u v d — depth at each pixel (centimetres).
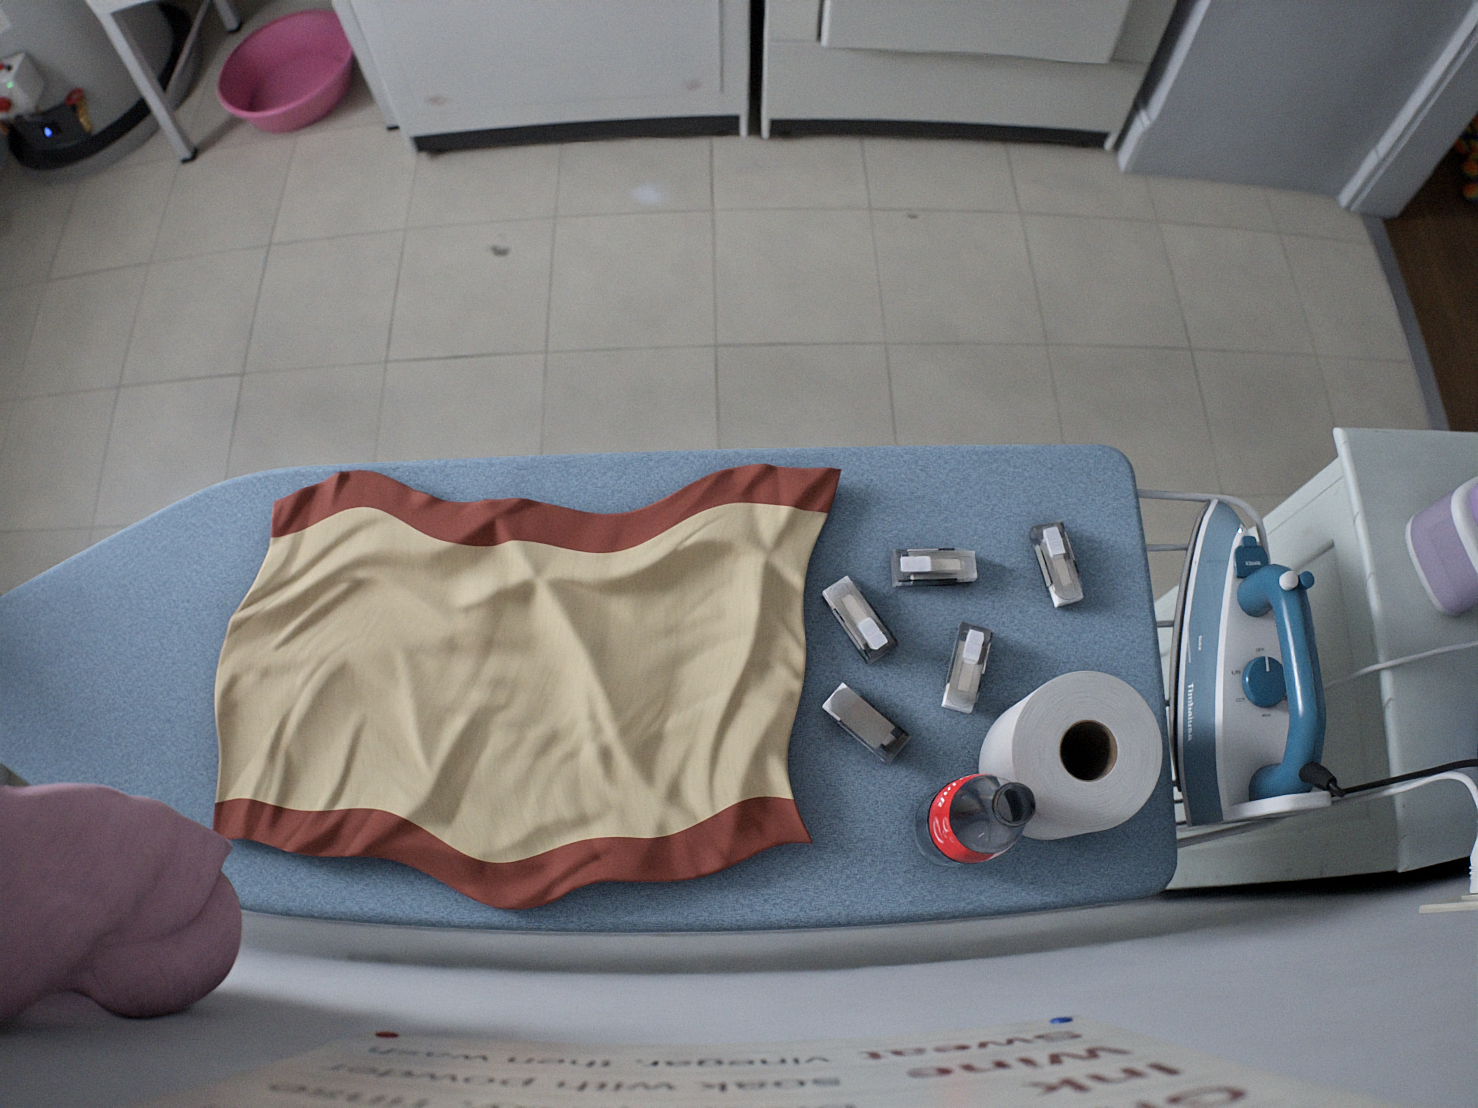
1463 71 148.3
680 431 181.5
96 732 77.3
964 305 189.3
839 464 84.2
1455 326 189.8
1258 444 180.2
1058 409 182.4
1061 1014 41.4
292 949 82.9
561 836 73.9
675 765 75.2
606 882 74.0
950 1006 48.5
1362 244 196.1
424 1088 28.2
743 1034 43.1
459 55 170.7
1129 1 153.5
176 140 197.7
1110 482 83.5
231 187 202.2
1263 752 71.5
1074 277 191.5
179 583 81.5
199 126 209.0
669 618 79.1
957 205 196.8
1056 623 79.8
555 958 92.4
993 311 188.9
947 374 184.6
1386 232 197.5
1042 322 188.2
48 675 78.8
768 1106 26.9
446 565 80.3
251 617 78.6
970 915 73.3
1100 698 68.0
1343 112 172.4
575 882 72.1
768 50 174.0
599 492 83.6
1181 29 163.5
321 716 76.7
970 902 73.1
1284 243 195.3
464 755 75.8
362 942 101.5
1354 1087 19.5
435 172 201.1
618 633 78.5
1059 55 168.5
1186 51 163.3
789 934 134.5
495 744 76.3
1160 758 66.6
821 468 82.1
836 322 188.1
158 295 193.7
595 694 76.4
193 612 80.7
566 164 200.8
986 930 112.9
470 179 200.1
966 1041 36.0
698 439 180.9
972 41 166.7
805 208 196.4
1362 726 81.2
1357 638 82.7
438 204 198.3
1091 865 73.7
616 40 170.2
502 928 73.4
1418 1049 21.2
